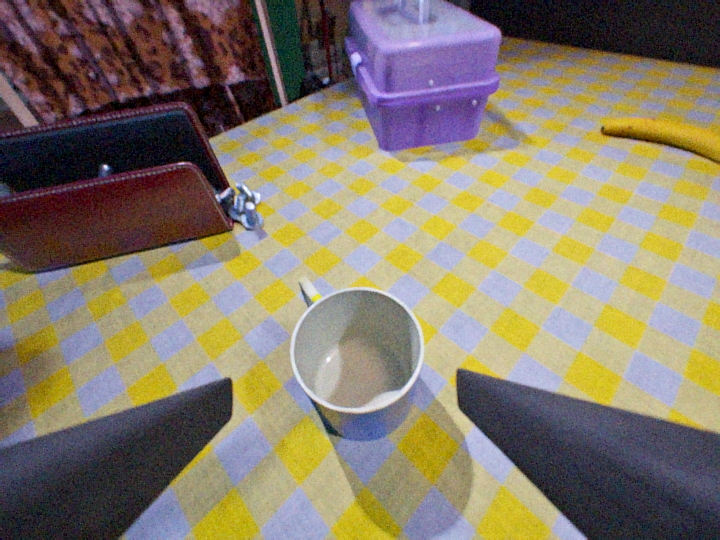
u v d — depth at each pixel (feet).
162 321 0.977
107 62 3.294
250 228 1.217
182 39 3.342
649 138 1.430
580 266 1.008
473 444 0.703
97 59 3.236
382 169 1.451
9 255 1.055
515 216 1.182
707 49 1.912
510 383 0.279
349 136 1.679
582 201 1.213
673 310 0.885
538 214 1.181
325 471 0.688
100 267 1.152
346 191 1.357
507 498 0.636
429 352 0.852
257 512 0.649
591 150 1.438
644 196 1.208
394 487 0.661
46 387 0.859
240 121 4.660
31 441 0.170
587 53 2.253
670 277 0.958
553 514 0.615
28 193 0.918
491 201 1.249
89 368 0.888
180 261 1.145
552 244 1.078
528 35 2.511
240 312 0.979
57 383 0.865
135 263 1.153
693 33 1.914
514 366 0.811
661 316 0.875
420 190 1.327
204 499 0.669
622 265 1.000
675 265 0.986
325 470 0.689
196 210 1.096
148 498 0.208
